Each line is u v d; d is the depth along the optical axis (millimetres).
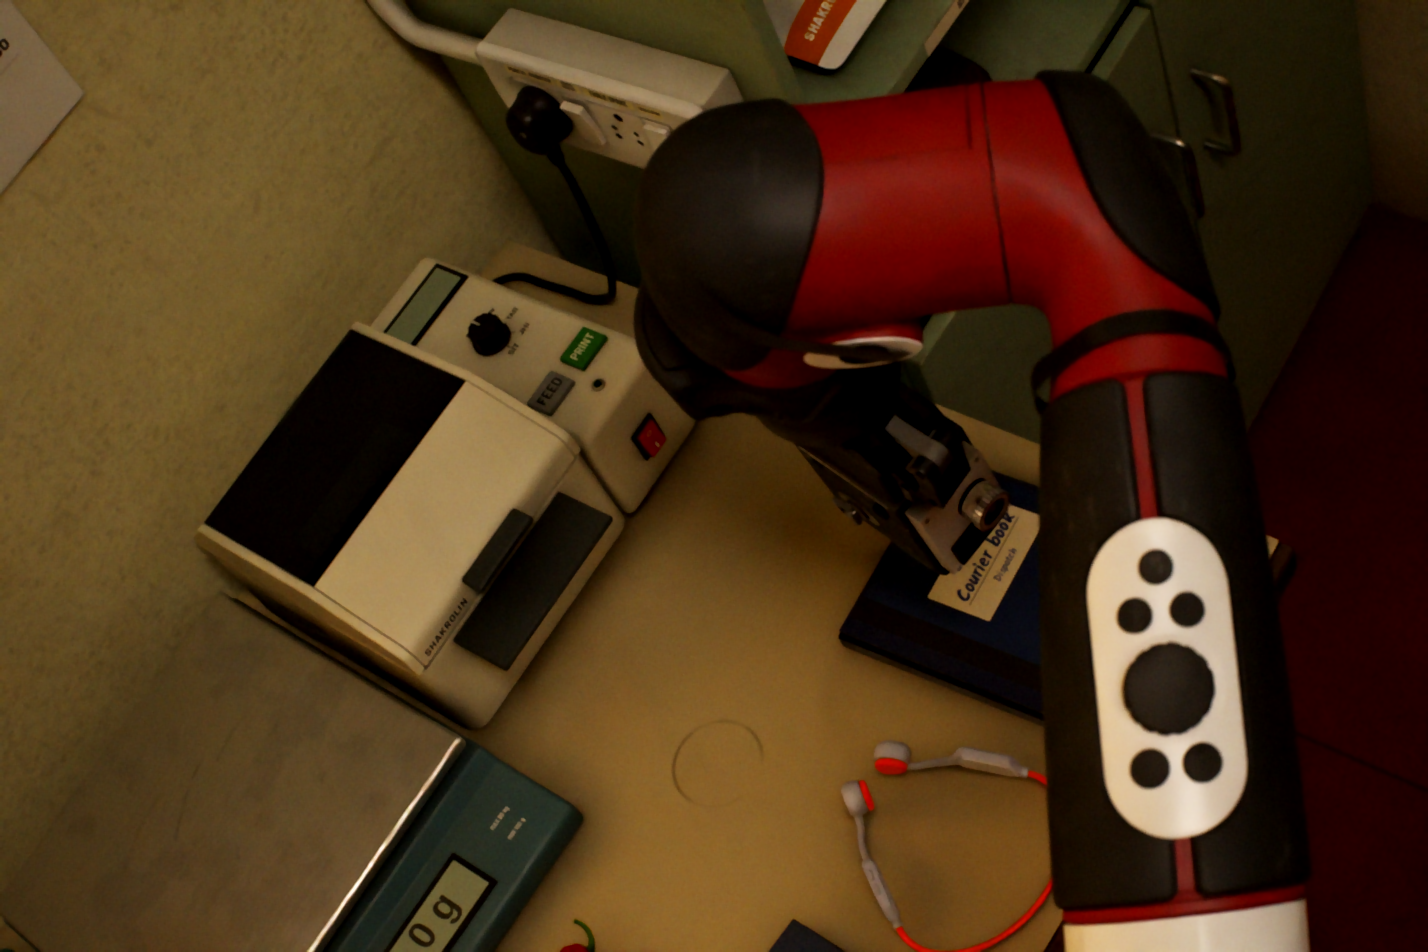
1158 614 641
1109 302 672
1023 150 686
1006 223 689
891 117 704
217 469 1443
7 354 1248
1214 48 1681
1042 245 687
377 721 1287
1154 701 629
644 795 1273
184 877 1270
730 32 1178
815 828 1220
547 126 1297
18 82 1174
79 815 1327
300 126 1390
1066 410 677
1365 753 1950
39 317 1260
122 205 1284
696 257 702
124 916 1268
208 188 1341
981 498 1020
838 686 1270
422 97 1480
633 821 1265
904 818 1204
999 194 686
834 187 697
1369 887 1872
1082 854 645
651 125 1244
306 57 1370
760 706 1281
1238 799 630
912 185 692
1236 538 653
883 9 1346
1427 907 1838
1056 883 662
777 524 1353
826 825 1219
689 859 1237
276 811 1275
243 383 1435
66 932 1276
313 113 1396
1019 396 1592
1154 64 1588
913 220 693
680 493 1394
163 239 1324
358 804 1257
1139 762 632
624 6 1227
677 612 1341
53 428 1302
